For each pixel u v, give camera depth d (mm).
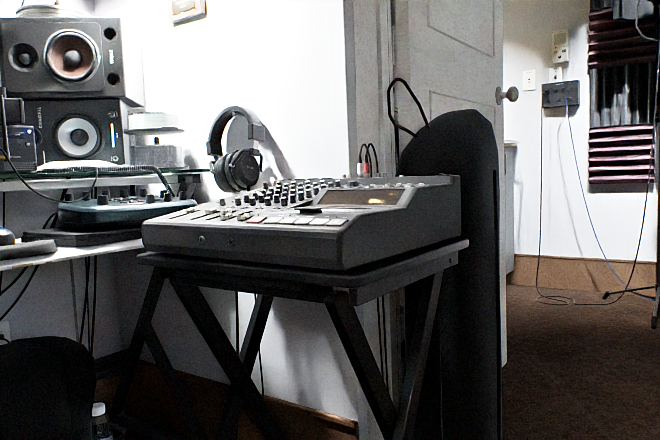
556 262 3083
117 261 1642
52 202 1495
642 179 2763
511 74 3139
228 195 1334
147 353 1596
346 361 1169
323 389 1215
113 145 1292
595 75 2847
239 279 782
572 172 2998
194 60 1359
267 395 1321
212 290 1402
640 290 2848
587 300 2804
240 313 1349
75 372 1024
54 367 996
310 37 1144
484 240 1118
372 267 706
